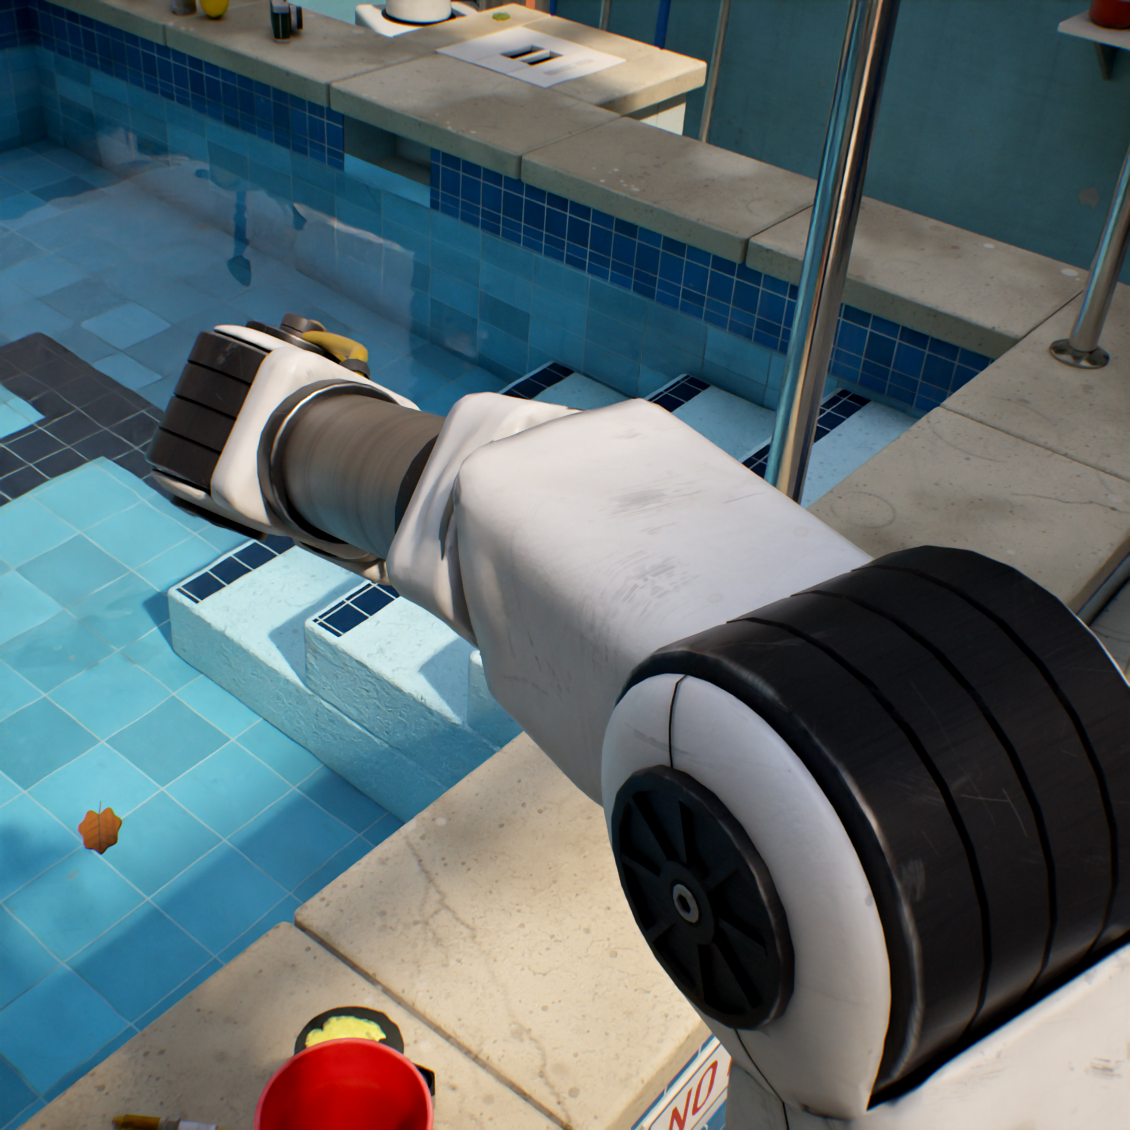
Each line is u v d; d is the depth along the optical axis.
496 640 0.338
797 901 0.247
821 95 4.166
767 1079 0.281
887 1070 0.255
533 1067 1.021
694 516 0.317
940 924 0.241
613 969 1.093
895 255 2.206
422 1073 0.990
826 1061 0.258
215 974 1.066
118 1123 0.956
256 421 0.466
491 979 1.078
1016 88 3.809
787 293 2.243
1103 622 1.777
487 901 1.137
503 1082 1.016
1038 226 3.932
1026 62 3.764
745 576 0.300
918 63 3.946
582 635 0.304
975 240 2.275
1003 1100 0.264
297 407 0.457
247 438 0.466
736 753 0.252
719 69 4.100
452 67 2.767
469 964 1.088
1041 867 0.253
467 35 2.934
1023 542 1.599
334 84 2.642
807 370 1.247
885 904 0.241
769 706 0.252
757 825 0.250
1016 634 0.269
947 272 2.169
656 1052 1.038
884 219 2.317
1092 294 1.912
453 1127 0.979
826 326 1.224
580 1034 1.045
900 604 0.273
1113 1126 0.280
